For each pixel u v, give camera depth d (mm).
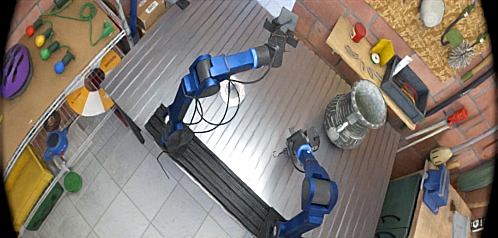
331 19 1530
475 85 1067
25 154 1081
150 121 1004
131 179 1672
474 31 947
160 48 1168
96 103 1316
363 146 1260
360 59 1370
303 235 1039
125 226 1566
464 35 1001
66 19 1027
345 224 1098
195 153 1005
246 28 1332
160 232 1609
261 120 1183
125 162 1698
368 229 1116
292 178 1111
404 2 1076
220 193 984
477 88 1103
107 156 1679
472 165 1388
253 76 1239
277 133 1167
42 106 883
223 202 968
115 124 1764
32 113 863
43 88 905
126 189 1643
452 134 1390
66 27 1015
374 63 1375
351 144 1102
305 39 1783
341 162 1198
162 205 1668
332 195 629
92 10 1067
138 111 1045
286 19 780
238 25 1322
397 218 1226
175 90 1117
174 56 1172
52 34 988
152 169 1729
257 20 1365
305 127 1214
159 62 1147
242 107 1168
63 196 1518
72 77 952
